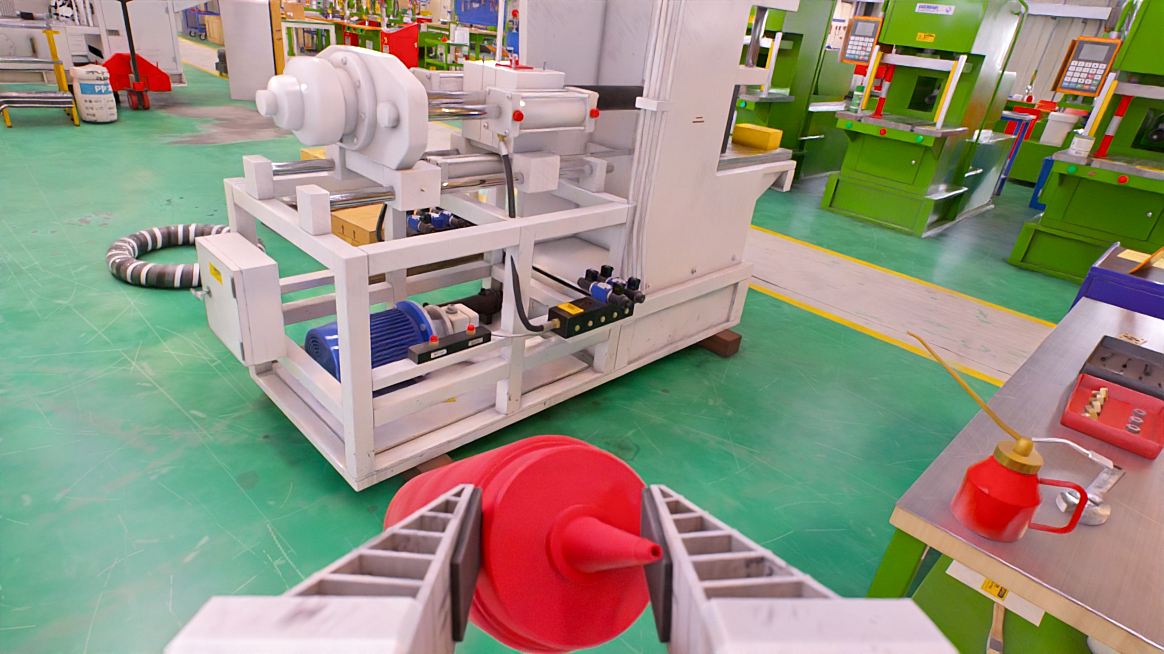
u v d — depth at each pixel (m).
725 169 2.631
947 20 4.661
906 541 0.867
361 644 0.080
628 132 2.718
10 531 1.681
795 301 3.691
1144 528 0.859
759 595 0.102
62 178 4.314
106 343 2.541
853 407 2.693
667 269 2.541
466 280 2.726
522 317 1.933
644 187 2.143
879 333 3.407
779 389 2.765
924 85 5.391
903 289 4.064
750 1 2.233
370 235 3.203
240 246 1.885
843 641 0.080
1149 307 1.890
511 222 1.862
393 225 2.369
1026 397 1.158
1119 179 4.007
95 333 2.599
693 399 2.619
